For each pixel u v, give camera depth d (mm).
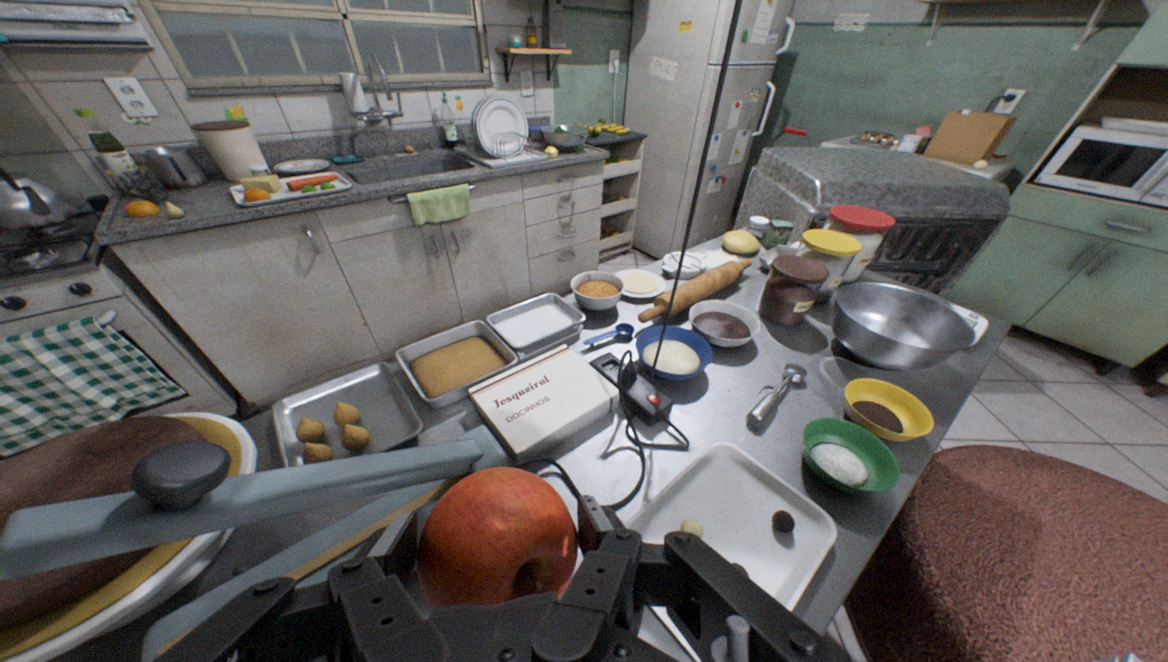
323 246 1399
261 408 1633
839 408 642
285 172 1467
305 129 1591
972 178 1434
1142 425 1713
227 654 78
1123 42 1748
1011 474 1063
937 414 638
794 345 773
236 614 89
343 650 85
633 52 2265
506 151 1779
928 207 1355
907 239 1446
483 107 1619
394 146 1799
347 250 1457
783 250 1068
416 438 569
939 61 2212
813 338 793
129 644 371
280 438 539
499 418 553
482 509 141
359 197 1357
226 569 424
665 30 2057
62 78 1174
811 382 689
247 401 1665
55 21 1076
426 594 139
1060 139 1805
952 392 680
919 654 868
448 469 393
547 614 77
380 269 1574
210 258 1218
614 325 808
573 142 1865
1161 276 1683
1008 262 2036
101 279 1058
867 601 1039
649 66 2219
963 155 1898
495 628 84
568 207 1962
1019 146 2107
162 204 1216
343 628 83
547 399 584
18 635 311
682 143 2253
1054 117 1978
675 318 835
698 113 2109
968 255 1517
